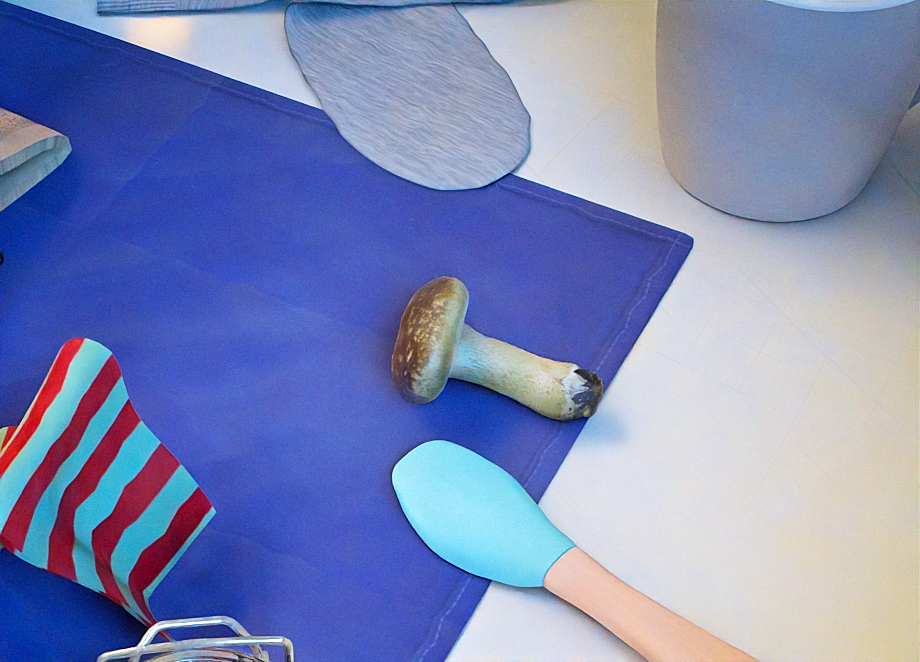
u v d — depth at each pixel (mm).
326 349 476
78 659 412
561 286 495
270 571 430
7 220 503
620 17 575
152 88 543
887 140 501
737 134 486
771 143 484
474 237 506
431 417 463
